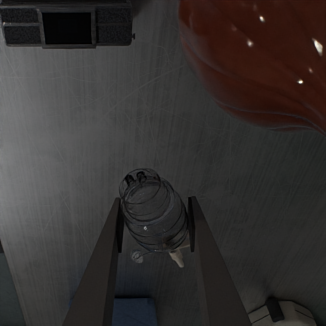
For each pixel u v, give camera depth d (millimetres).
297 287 552
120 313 500
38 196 375
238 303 167
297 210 428
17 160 341
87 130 326
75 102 306
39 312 534
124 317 497
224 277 180
